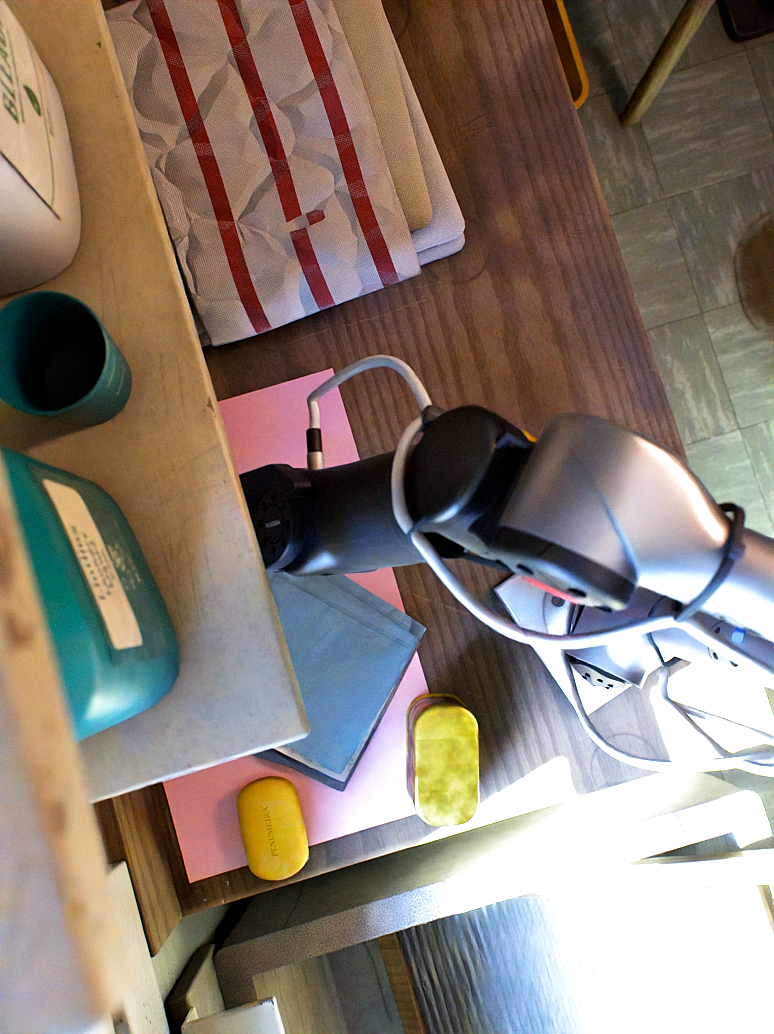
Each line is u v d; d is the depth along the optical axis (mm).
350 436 917
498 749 893
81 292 532
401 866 1041
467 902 931
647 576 409
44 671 179
